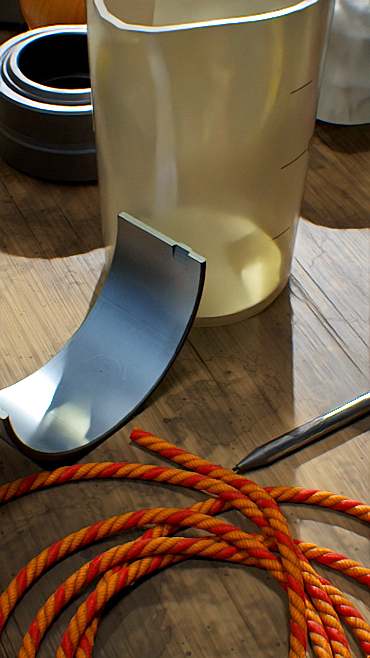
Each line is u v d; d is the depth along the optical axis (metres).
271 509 0.468
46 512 0.486
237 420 0.525
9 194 0.639
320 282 0.595
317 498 0.488
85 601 0.442
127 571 0.454
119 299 0.543
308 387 0.541
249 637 0.446
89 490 0.494
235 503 0.478
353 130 0.693
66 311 0.574
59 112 0.614
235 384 0.541
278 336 0.565
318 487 0.499
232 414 0.528
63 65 0.678
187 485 0.491
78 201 0.637
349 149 0.679
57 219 0.625
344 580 0.466
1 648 0.440
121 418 0.519
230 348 0.558
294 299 0.585
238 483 0.485
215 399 0.534
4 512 0.485
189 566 0.468
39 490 0.494
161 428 0.521
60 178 0.640
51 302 0.578
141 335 0.535
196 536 0.479
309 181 0.656
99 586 0.447
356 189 0.652
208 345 0.559
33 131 0.625
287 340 0.563
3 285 0.586
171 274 0.523
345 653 0.435
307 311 0.579
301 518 0.487
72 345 0.546
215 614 0.453
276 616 0.453
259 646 0.443
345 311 0.579
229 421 0.525
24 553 0.471
